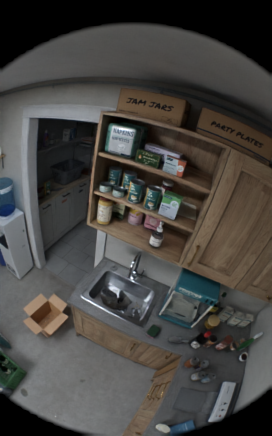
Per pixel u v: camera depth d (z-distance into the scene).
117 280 1.707
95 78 0.971
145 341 1.221
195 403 0.811
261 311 1.349
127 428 0.965
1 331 1.642
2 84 0.760
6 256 2.119
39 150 2.123
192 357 1.136
